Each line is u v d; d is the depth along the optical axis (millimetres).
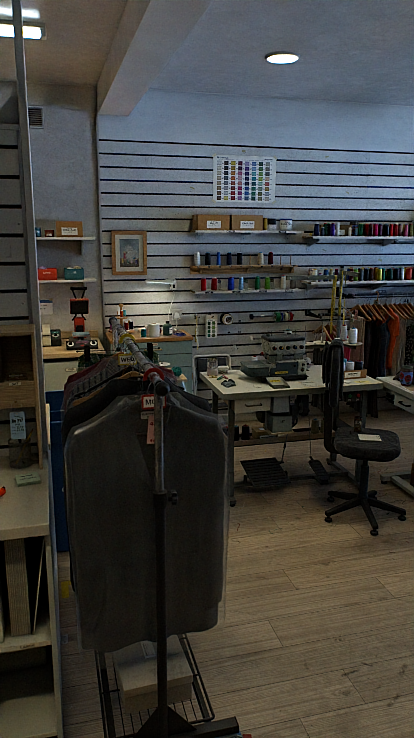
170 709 1872
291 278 4070
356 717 2164
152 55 2977
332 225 5028
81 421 1923
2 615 1870
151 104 4630
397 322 5084
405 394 3730
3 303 2139
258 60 3804
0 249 2095
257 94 4769
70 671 2380
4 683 2161
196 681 2125
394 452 3387
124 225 4789
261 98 4839
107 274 4844
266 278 5037
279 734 2090
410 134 5251
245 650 2504
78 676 2354
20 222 2091
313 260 5287
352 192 5234
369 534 3461
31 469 2137
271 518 3646
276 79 4286
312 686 2309
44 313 4800
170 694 2001
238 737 1961
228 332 5234
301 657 2465
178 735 1896
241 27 3181
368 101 5007
